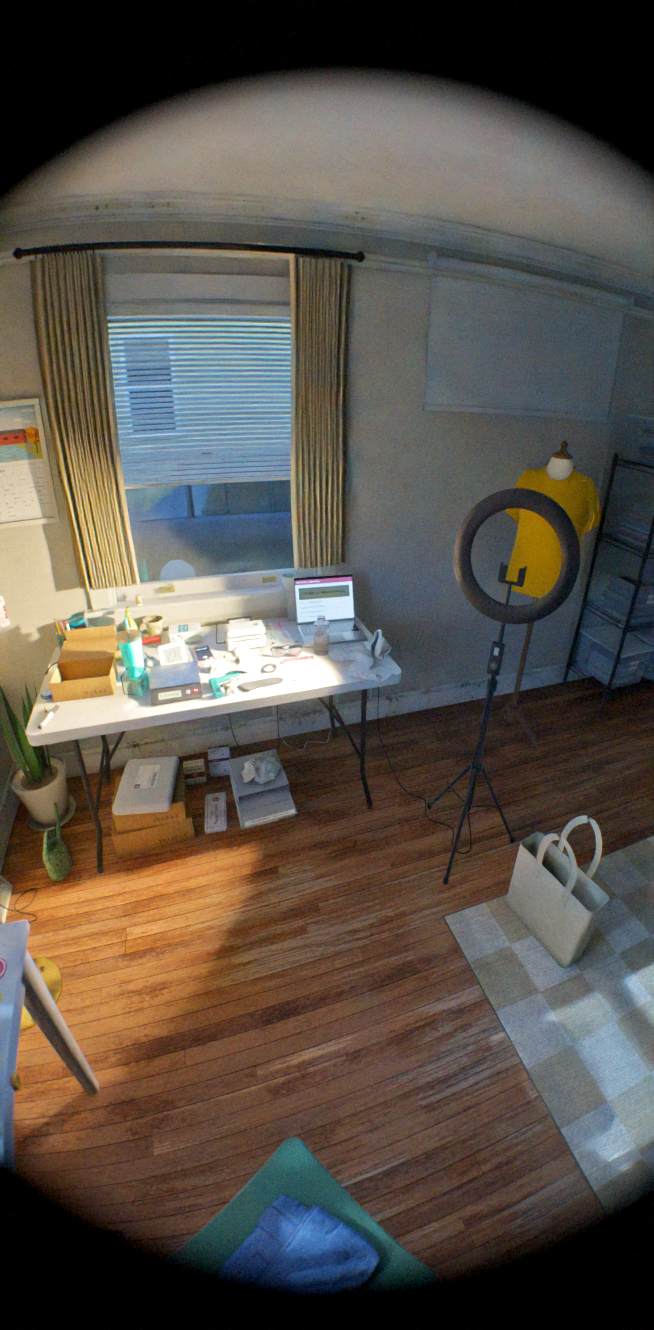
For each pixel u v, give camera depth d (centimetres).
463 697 331.6
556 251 215.9
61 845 206.1
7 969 96.6
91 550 209.8
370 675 202.7
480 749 204.7
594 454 282.2
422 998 169.8
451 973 177.7
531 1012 164.1
